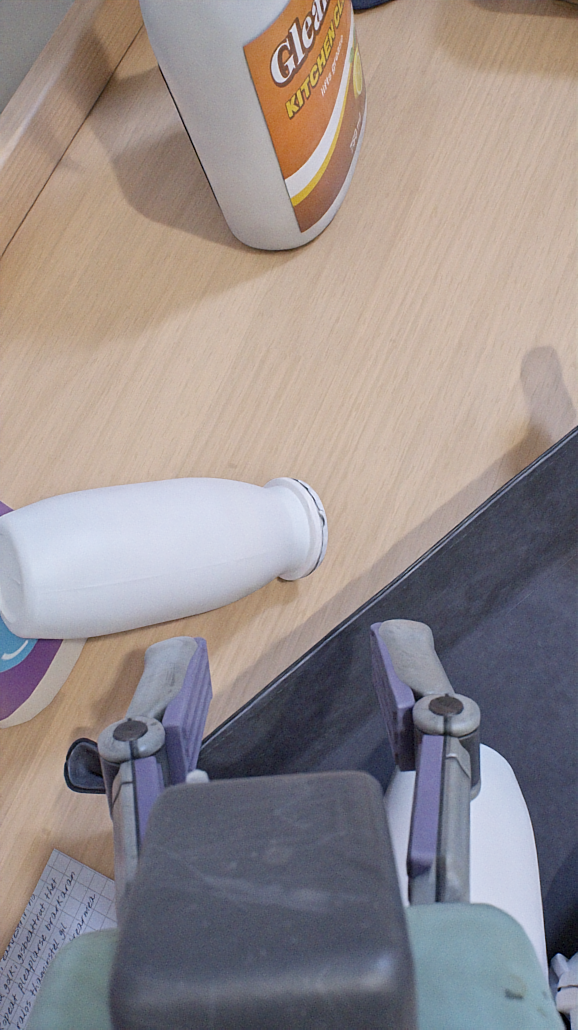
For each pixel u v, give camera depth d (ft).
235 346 1.108
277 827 0.237
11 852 0.917
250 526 0.823
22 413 1.146
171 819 0.244
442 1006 0.254
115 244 1.226
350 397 1.039
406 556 0.944
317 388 1.055
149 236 1.217
